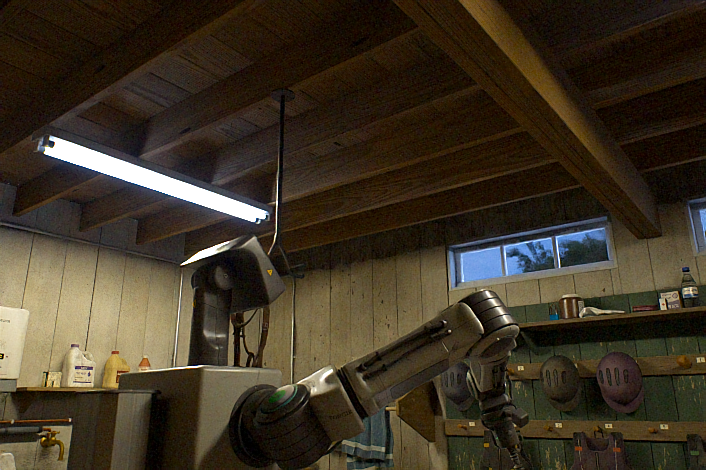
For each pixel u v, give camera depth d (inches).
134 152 101.19
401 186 122.00
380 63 85.47
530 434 122.44
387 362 33.03
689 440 102.09
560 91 70.45
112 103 96.17
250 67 85.24
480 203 127.00
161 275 158.56
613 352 113.42
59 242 137.46
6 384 113.22
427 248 151.48
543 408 122.75
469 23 51.20
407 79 86.28
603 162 83.17
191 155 116.31
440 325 33.40
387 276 157.45
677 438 105.90
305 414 31.83
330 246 173.59
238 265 41.87
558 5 73.36
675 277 113.63
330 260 172.29
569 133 72.20
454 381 128.02
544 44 68.48
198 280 41.02
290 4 72.74
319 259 174.85
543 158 103.34
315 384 33.50
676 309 102.88
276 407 32.01
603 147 85.24
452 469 132.19
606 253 885.82
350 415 31.93
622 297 118.17
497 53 55.61
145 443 33.20
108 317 143.84
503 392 44.44
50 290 133.63
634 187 100.51
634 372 108.01
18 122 96.20
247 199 119.38
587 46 69.93
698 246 115.12
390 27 69.04
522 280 133.08
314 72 75.85
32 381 126.77
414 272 152.28
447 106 97.95
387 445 129.09
